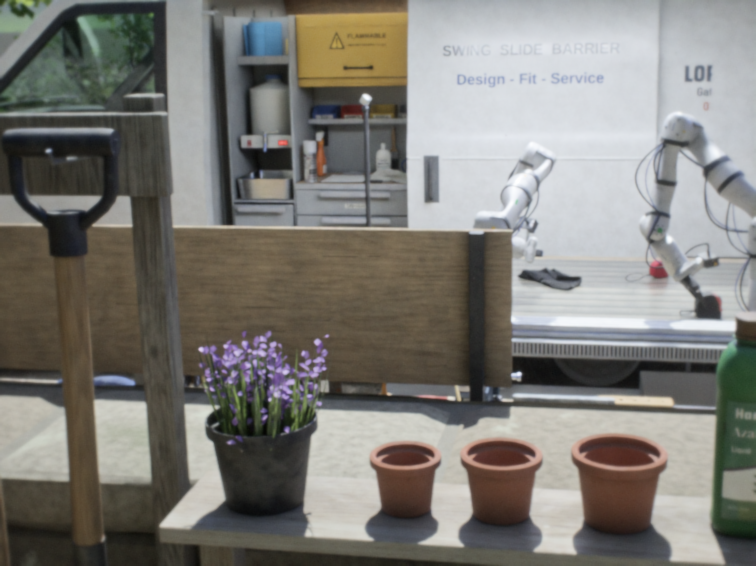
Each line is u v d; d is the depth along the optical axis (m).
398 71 5.011
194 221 4.879
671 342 3.112
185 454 1.393
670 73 4.414
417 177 4.572
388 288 1.832
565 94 4.427
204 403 1.732
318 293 1.857
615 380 4.731
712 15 4.363
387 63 5.012
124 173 1.267
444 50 4.496
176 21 4.773
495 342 1.819
